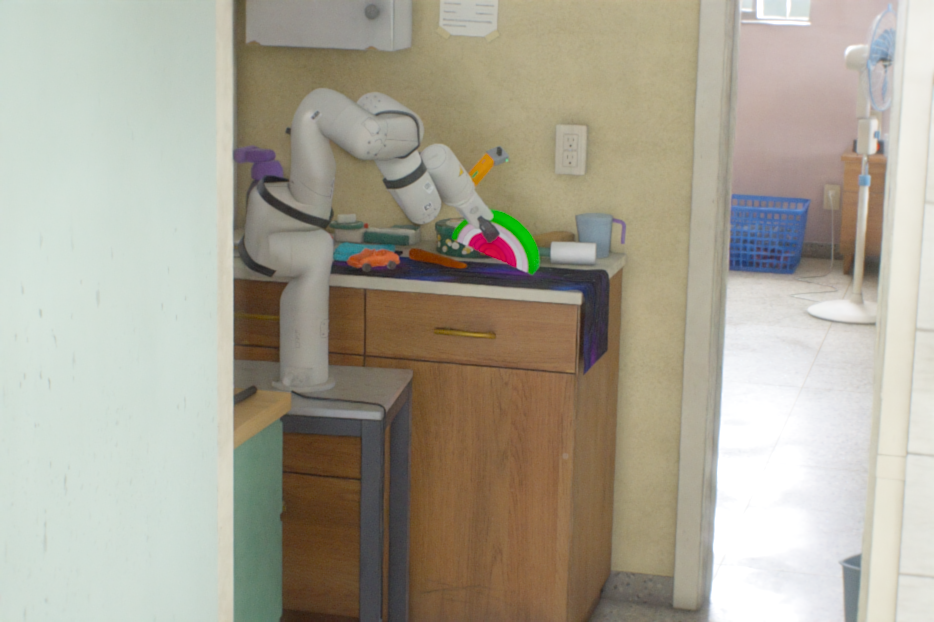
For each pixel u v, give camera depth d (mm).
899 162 2325
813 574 5138
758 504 5718
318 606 4578
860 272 8282
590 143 4718
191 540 2547
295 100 4891
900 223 2338
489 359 4354
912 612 2420
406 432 4127
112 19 2191
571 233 4733
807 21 9462
